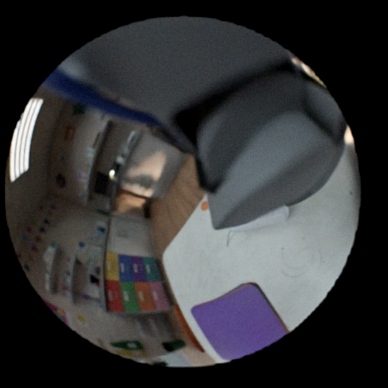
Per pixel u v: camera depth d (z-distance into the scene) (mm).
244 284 143
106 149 1681
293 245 107
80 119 1123
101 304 456
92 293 685
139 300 751
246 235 197
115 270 955
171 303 912
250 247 179
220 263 218
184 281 278
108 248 1173
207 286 212
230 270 190
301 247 91
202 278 236
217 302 159
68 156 1334
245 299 119
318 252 54
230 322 98
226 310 129
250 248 178
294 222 121
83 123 1202
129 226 1800
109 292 645
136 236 1694
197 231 319
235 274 176
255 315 75
